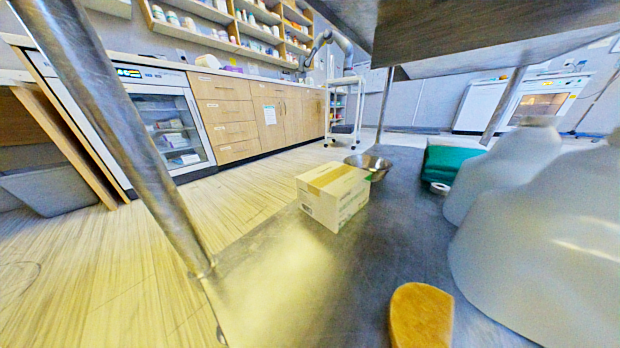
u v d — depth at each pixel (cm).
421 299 21.5
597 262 13.6
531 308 17.6
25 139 91.5
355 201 40.7
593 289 14.2
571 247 14.5
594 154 15.3
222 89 122.5
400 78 97.0
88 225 78.2
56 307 44.6
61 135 72.7
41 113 66.0
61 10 12.4
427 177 59.5
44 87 66.9
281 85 168.1
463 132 272.6
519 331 19.2
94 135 80.4
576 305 15.3
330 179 39.9
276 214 44.3
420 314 19.9
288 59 213.4
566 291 15.3
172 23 118.4
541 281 16.3
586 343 16.0
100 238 69.5
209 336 37.7
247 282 26.9
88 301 45.8
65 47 12.9
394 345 18.1
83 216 85.4
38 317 42.5
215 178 129.1
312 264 29.6
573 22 34.5
